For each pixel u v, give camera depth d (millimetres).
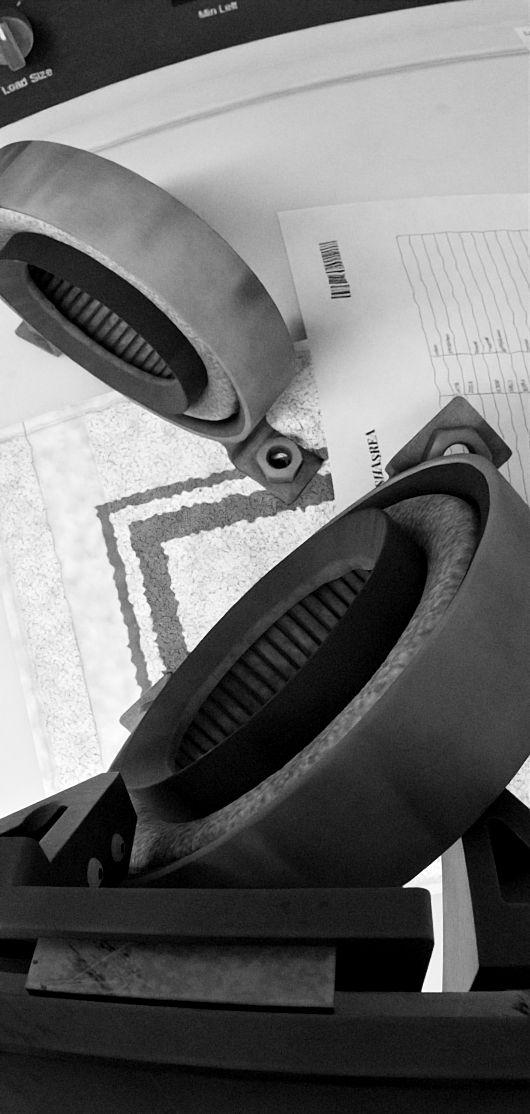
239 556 291
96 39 257
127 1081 77
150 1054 74
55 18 244
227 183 269
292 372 207
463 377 240
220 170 269
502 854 103
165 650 308
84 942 91
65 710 329
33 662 333
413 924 71
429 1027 63
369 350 255
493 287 227
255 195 265
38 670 332
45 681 332
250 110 256
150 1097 74
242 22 240
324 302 261
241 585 292
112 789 139
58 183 158
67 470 316
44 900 95
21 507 327
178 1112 72
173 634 306
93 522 314
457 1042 60
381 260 248
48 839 117
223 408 228
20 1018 84
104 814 133
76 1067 80
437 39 225
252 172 263
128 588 312
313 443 272
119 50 264
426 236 237
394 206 240
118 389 272
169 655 308
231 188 269
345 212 250
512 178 213
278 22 237
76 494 316
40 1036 81
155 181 282
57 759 333
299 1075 67
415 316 244
